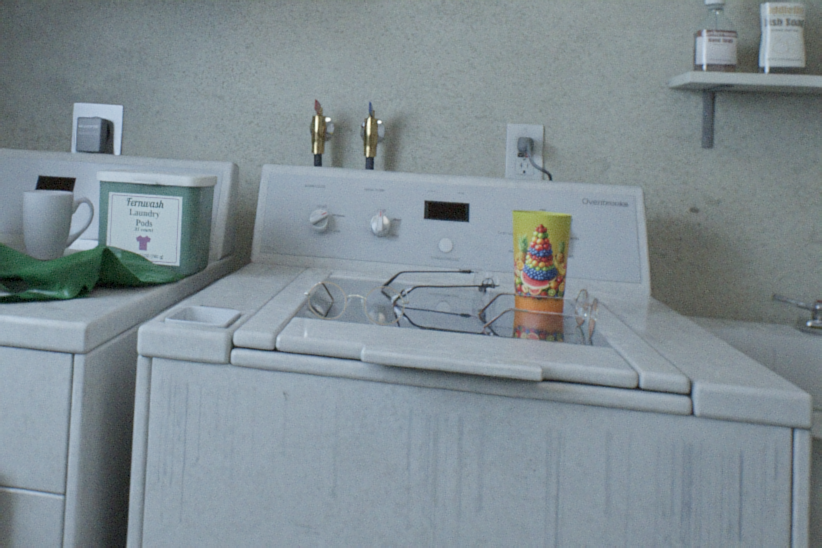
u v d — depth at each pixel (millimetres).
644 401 791
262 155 1678
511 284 1356
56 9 1785
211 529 869
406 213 1440
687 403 785
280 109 1676
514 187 1430
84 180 1547
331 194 1477
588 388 804
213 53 1711
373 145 1579
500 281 1366
